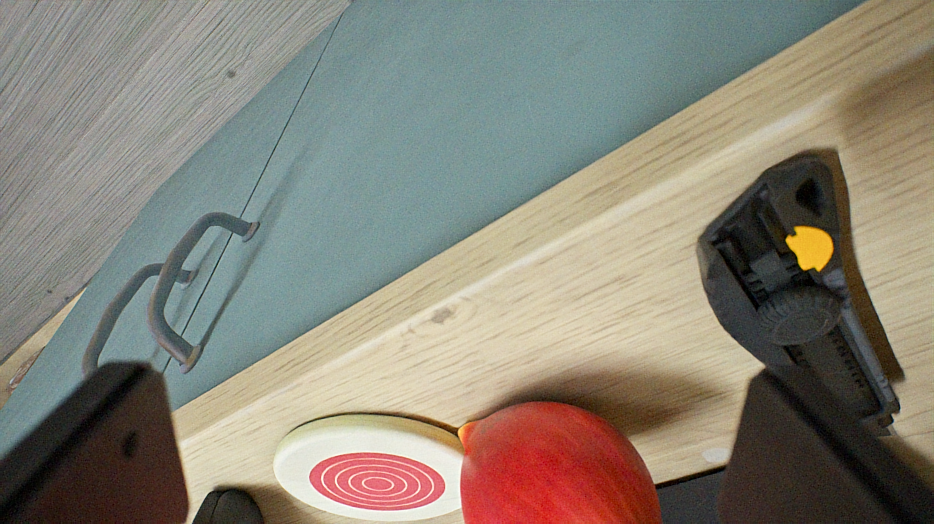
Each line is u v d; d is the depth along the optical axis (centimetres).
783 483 7.5
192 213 69.7
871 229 16.2
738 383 22.0
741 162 14.7
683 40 21.1
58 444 6.2
